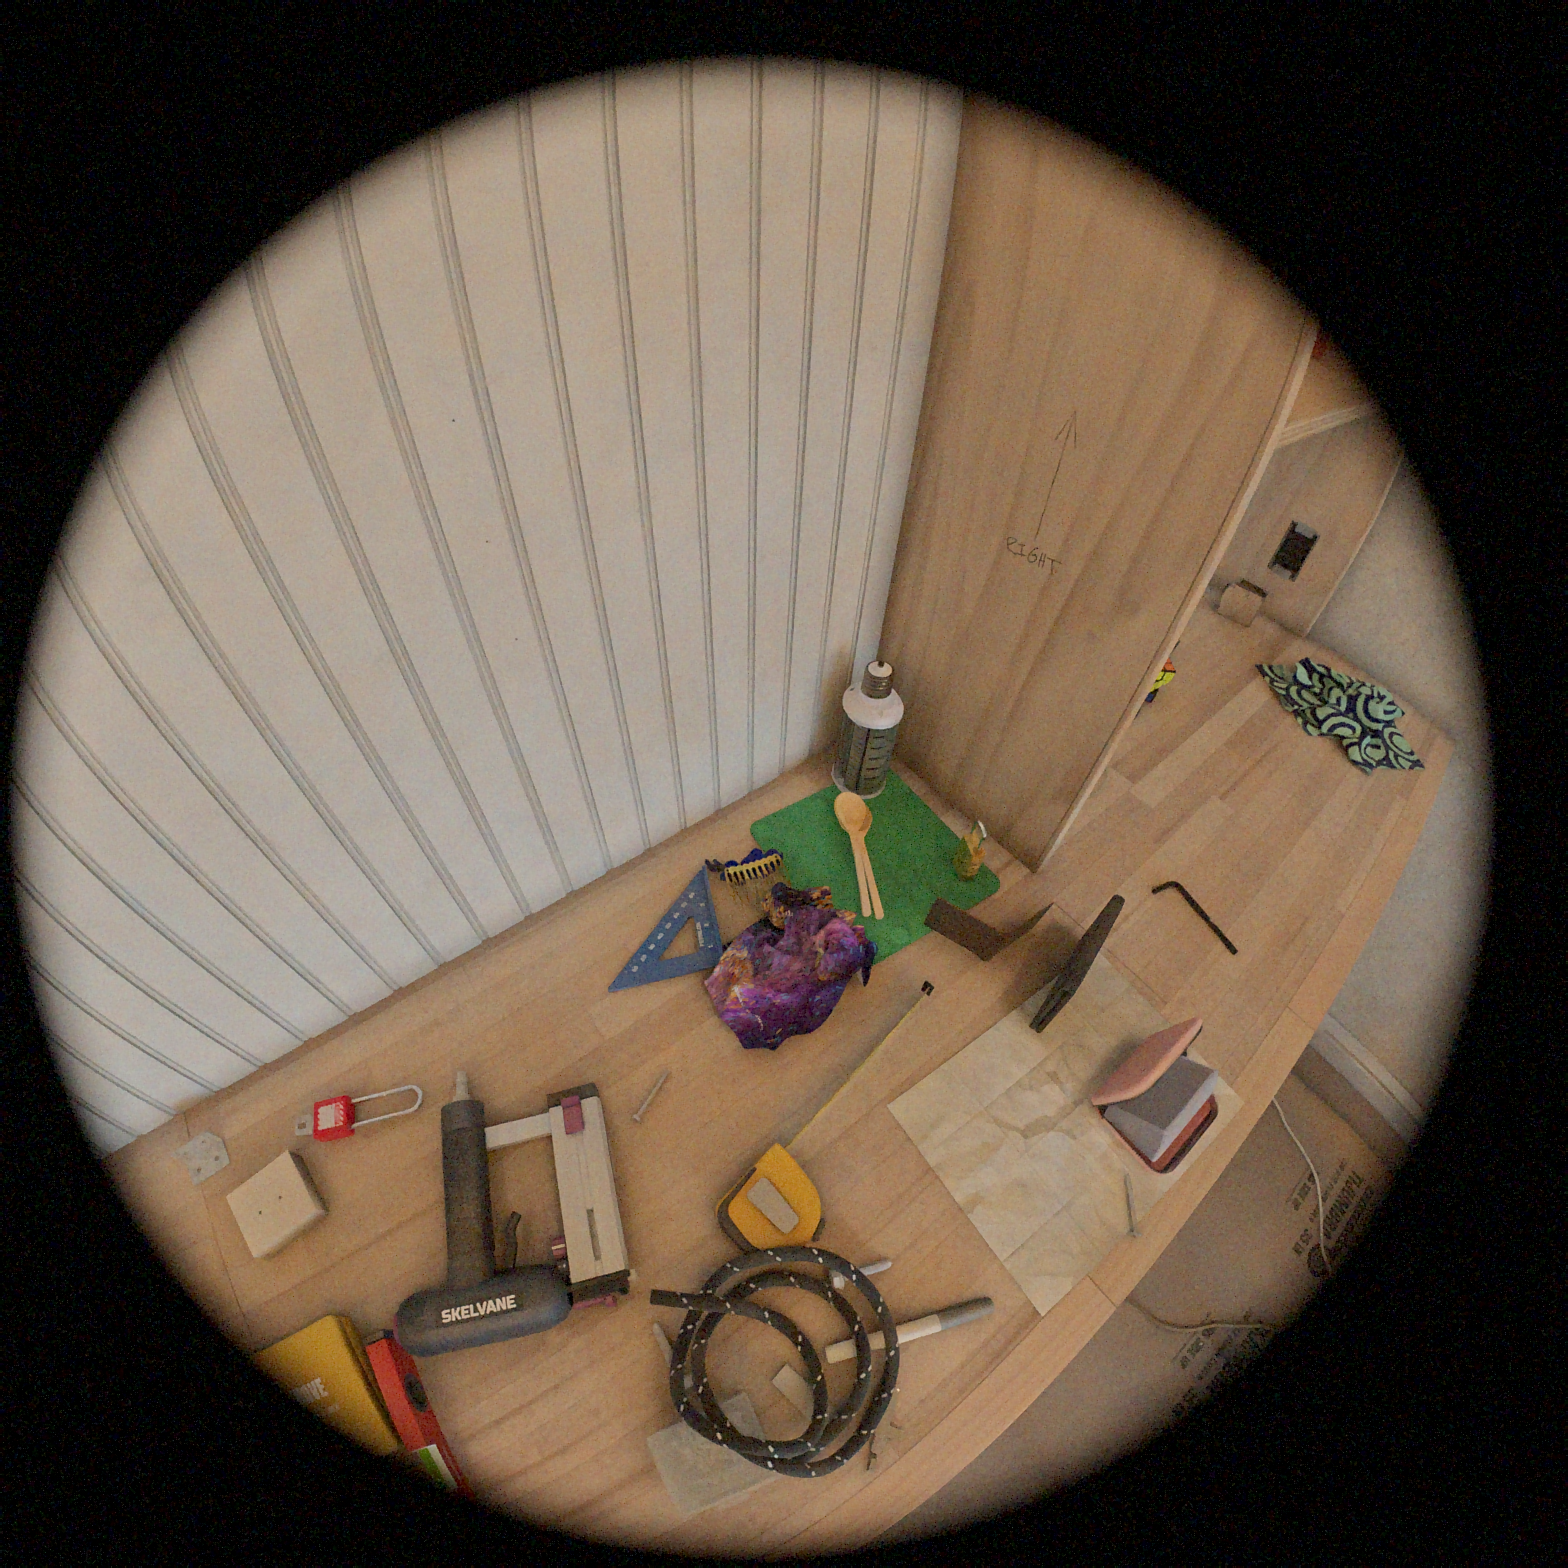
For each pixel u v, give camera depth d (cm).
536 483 41.7
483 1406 42.8
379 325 30.5
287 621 37.4
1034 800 69.5
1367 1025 126.9
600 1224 49.4
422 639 43.7
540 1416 42.7
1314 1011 63.2
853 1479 40.3
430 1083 59.0
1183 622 48.1
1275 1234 122.1
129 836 38.0
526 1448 41.0
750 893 72.8
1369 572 94.4
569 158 29.9
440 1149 55.2
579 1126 53.9
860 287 46.2
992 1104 58.3
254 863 45.7
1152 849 77.1
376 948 59.3
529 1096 58.6
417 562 40.1
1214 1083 54.3
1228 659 102.1
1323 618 104.7
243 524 32.5
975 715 71.0
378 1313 46.5
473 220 29.6
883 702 71.7
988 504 57.1
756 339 44.3
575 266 34.2
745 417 47.9
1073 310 42.5
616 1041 62.1
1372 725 89.1
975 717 71.1
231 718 38.4
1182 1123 52.4
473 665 47.5
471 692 48.8
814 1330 47.1
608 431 42.3
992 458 54.5
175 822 39.8
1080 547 51.8
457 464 37.8
